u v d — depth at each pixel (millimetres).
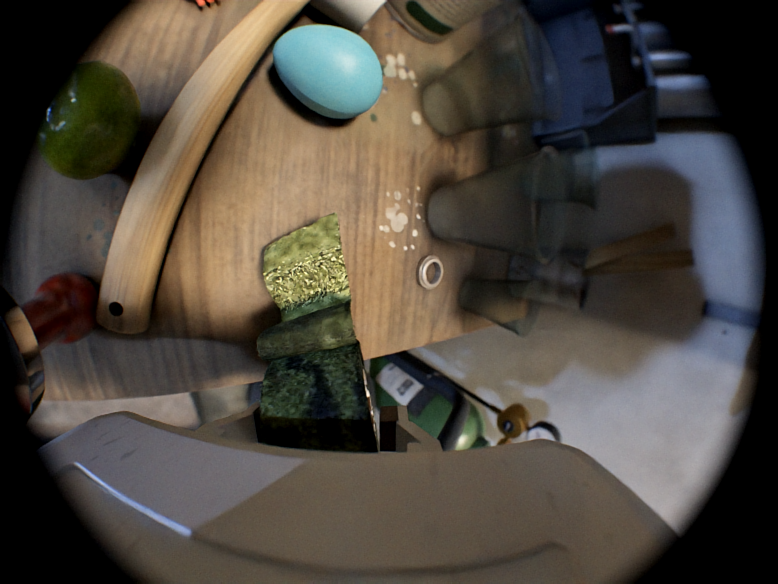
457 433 237
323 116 153
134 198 81
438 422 423
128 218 81
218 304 139
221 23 91
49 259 66
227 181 127
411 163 209
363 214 191
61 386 74
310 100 121
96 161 58
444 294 277
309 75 104
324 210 171
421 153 214
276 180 145
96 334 92
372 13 113
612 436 302
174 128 82
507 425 334
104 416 56
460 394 310
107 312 82
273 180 144
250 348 157
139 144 90
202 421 505
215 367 144
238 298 146
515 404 363
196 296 130
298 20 118
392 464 60
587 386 354
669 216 233
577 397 369
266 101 127
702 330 194
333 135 161
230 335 147
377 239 204
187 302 127
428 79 200
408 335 253
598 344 343
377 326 224
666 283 246
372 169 187
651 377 260
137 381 111
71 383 80
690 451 174
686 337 216
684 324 220
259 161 136
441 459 62
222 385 148
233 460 56
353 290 200
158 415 733
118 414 61
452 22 155
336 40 94
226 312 143
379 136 184
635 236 249
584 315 366
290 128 142
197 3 74
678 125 183
